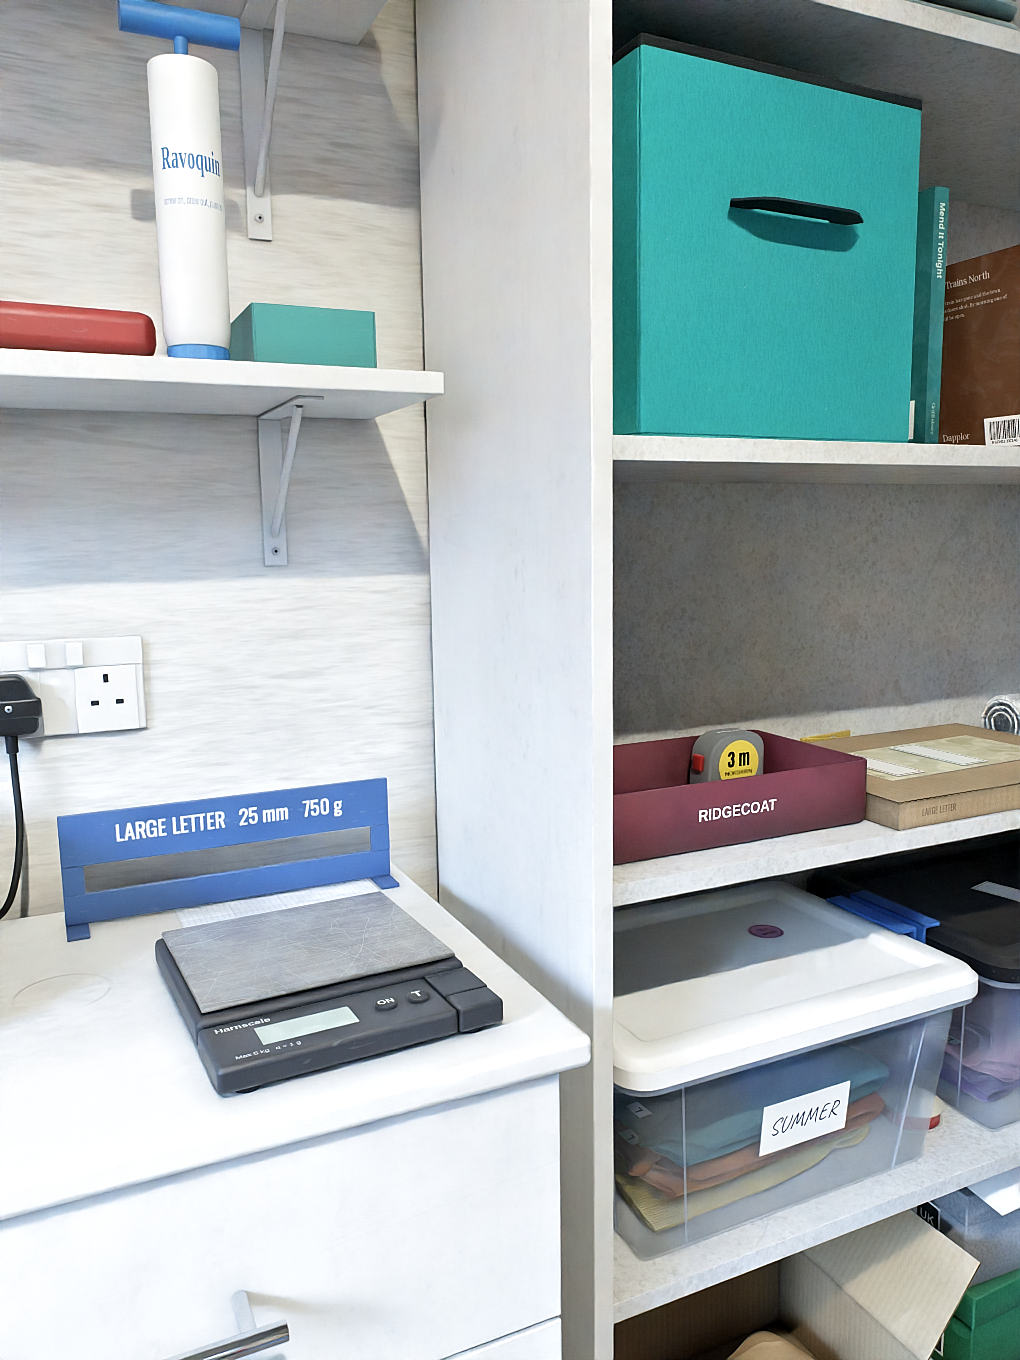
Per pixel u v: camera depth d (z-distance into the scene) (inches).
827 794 36.48
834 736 48.87
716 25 31.87
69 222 34.73
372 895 33.98
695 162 30.04
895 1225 45.19
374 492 40.37
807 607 48.88
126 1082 25.00
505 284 32.79
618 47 33.23
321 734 40.68
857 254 33.22
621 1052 33.11
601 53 27.34
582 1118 32.31
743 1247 36.03
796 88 31.34
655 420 30.49
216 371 29.86
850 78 35.80
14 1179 21.34
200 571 37.95
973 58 34.40
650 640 45.36
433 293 38.32
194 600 37.99
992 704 49.19
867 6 31.33
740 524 46.64
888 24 31.97
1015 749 44.38
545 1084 26.99
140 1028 27.72
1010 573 54.41
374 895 33.98
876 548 50.25
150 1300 23.19
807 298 32.52
